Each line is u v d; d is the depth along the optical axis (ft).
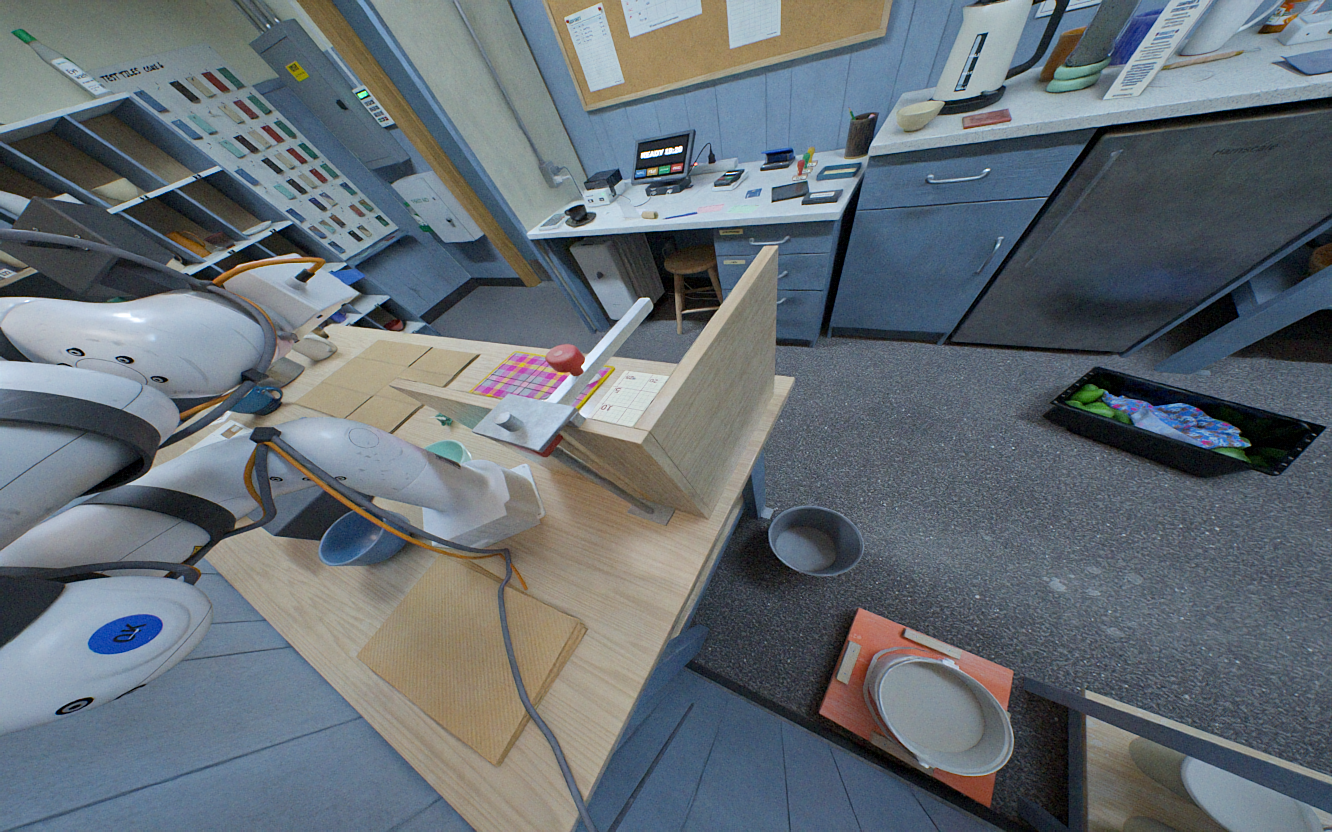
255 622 1.602
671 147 4.448
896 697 2.543
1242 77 2.334
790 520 3.620
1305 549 2.867
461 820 1.036
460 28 3.791
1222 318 4.242
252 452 0.896
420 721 1.215
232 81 5.704
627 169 5.533
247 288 0.924
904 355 5.050
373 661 1.328
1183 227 2.948
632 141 5.115
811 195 3.669
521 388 2.224
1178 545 3.071
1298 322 3.996
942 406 4.419
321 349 3.186
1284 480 3.168
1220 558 2.956
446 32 3.704
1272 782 1.405
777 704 3.033
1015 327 4.311
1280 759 2.074
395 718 1.239
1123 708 2.334
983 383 4.478
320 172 6.890
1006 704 2.562
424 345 2.942
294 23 5.127
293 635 1.543
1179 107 2.356
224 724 1.064
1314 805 1.292
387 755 1.163
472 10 3.827
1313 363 3.699
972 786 2.370
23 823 0.705
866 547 3.651
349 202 7.383
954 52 2.849
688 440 0.878
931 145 2.962
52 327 0.658
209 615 0.628
